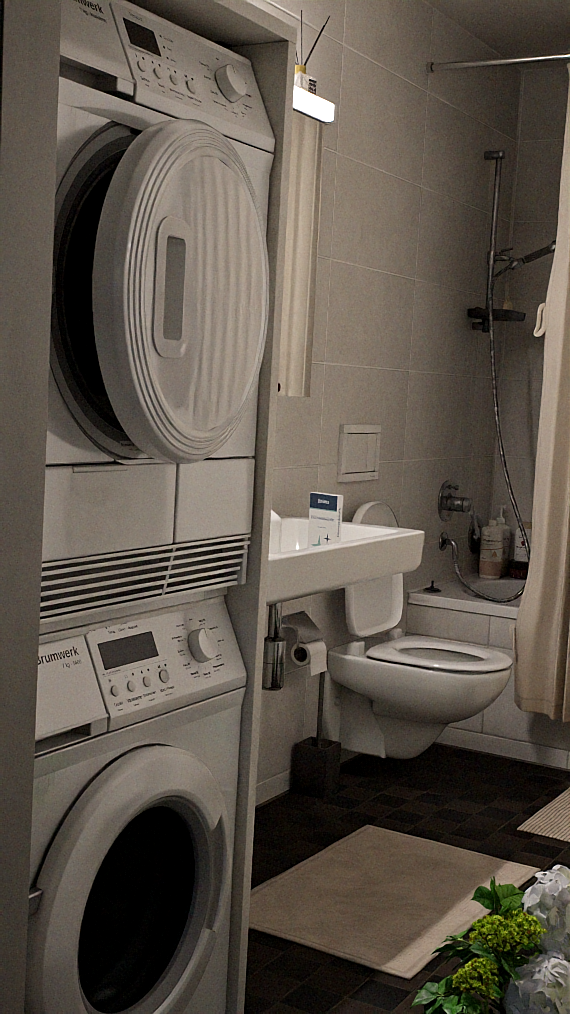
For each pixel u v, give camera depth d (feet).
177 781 6.203
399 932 9.306
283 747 12.236
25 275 4.655
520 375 16.179
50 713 5.567
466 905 9.862
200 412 5.796
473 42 14.569
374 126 12.646
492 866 10.705
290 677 12.224
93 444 5.622
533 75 15.887
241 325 6.115
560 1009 6.119
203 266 5.667
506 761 13.841
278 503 11.703
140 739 6.147
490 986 6.062
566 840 11.436
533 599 13.196
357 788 12.618
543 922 6.517
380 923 9.442
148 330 5.280
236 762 6.965
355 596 12.696
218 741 6.780
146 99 5.682
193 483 6.326
